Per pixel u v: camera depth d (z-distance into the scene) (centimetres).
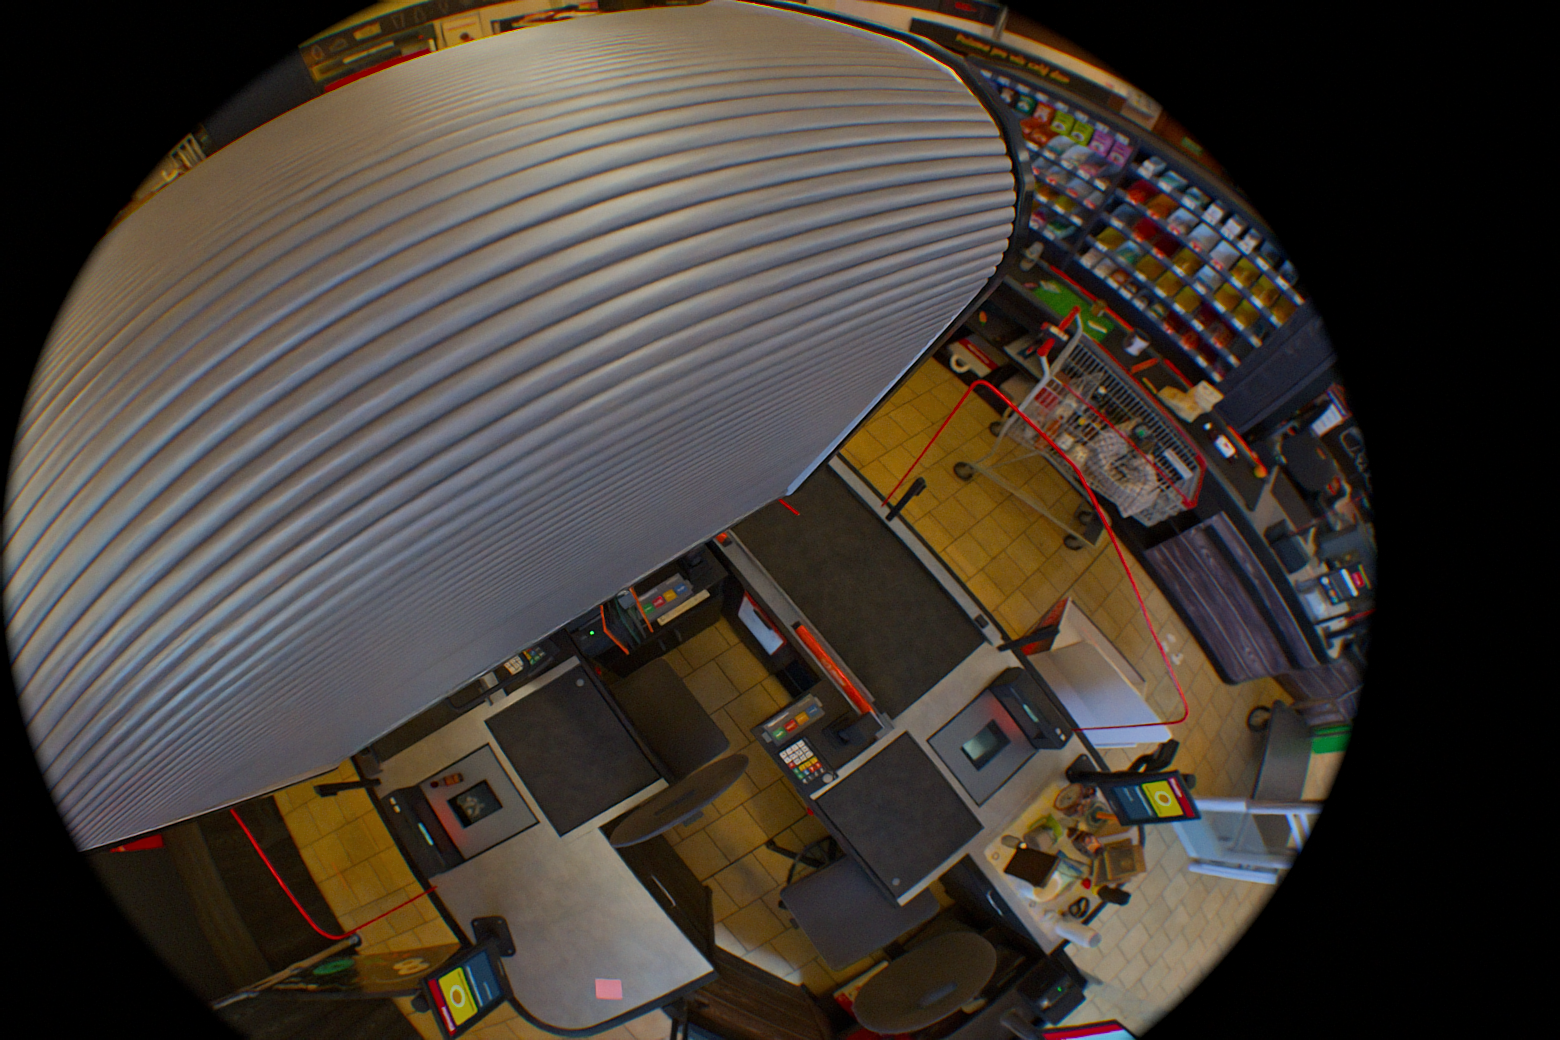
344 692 31.1
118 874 95.1
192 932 110.2
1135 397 185.3
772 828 194.9
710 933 133.5
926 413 276.0
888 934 127.7
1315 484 169.0
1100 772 115.7
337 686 28.7
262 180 11.7
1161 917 155.7
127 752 14.5
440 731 135.9
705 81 13.9
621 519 34.4
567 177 13.2
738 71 14.3
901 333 29.5
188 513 11.9
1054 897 109.2
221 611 14.3
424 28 316.8
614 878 119.8
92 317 9.7
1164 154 116.7
